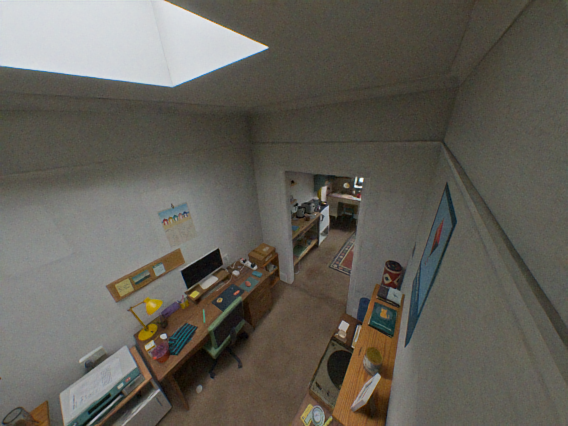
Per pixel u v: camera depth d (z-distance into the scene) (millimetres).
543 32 271
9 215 1090
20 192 1105
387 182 1681
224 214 2394
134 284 1699
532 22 318
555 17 248
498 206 280
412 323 734
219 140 2117
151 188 1664
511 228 232
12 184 1077
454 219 501
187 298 2127
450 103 1260
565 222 155
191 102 1656
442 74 1182
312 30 562
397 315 1190
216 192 2228
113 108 1352
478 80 651
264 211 2879
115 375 1435
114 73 886
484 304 250
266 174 2556
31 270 1200
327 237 4446
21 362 1243
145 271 1750
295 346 2258
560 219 161
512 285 165
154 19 963
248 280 2327
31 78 798
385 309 1204
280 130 2157
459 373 269
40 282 1242
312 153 2021
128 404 1550
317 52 730
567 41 210
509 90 348
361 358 982
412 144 1460
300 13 475
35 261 1206
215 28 765
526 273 179
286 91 1446
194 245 2134
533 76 270
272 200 2678
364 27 563
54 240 1256
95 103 1266
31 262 1194
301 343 2286
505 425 163
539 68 258
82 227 1354
